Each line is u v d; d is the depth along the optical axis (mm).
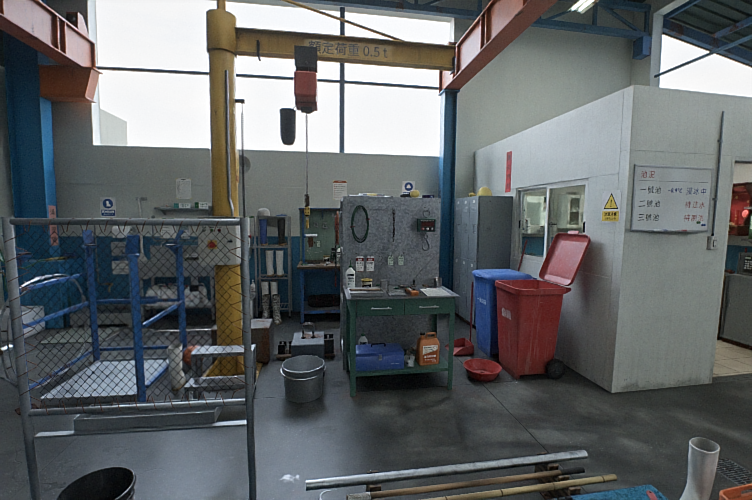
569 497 1662
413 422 2633
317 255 5622
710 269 3129
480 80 5783
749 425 2568
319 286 5696
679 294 3100
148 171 5143
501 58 5803
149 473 2058
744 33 5987
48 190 4659
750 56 6225
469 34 4510
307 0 4962
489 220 4666
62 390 2937
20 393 1443
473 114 5820
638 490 1723
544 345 3317
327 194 5577
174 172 5200
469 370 3311
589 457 2241
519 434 2489
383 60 3237
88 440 2345
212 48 2958
